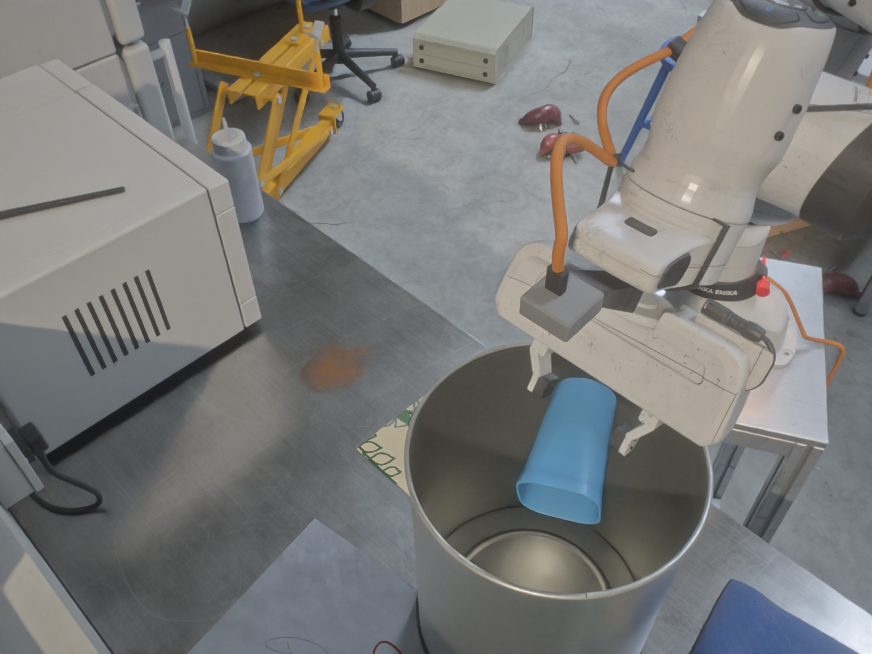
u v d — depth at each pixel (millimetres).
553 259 446
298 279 1279
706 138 486
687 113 490
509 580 913
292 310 1231
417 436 721
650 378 566
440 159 3073
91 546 960
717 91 477
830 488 2050
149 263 994
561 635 647
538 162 3051
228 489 1012
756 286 1188
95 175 1022
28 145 1070
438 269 2641
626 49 3651
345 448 1053
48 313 926
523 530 954
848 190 527
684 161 500
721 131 482
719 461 1782
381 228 2791
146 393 1121
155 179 1014
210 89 3454
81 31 1384
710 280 535
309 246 1334
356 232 2778
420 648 870
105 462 1042
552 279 460
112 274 963
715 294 1183
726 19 473
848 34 895
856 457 2113
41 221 958
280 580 926
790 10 467
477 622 677
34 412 985
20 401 962
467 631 704
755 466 2098
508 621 646
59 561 947
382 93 3413
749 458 2115
